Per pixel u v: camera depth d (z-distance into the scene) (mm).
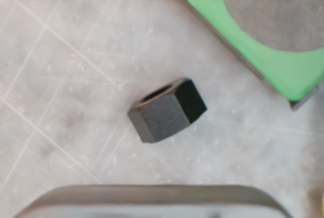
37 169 420
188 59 400
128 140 412
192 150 410
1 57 409
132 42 401
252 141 406
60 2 399
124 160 415
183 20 396
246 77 399
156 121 381
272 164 408
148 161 414
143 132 390
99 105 410
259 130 405
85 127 413
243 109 403
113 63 404
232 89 401
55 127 414
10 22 404
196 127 407
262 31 355
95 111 410
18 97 413
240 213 134
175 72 402
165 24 397
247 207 134
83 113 411
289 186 410
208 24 362
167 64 401
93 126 412
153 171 415
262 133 405
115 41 401
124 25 399
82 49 404
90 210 135
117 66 404
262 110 402
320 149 404
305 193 410
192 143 409
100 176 418
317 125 401
